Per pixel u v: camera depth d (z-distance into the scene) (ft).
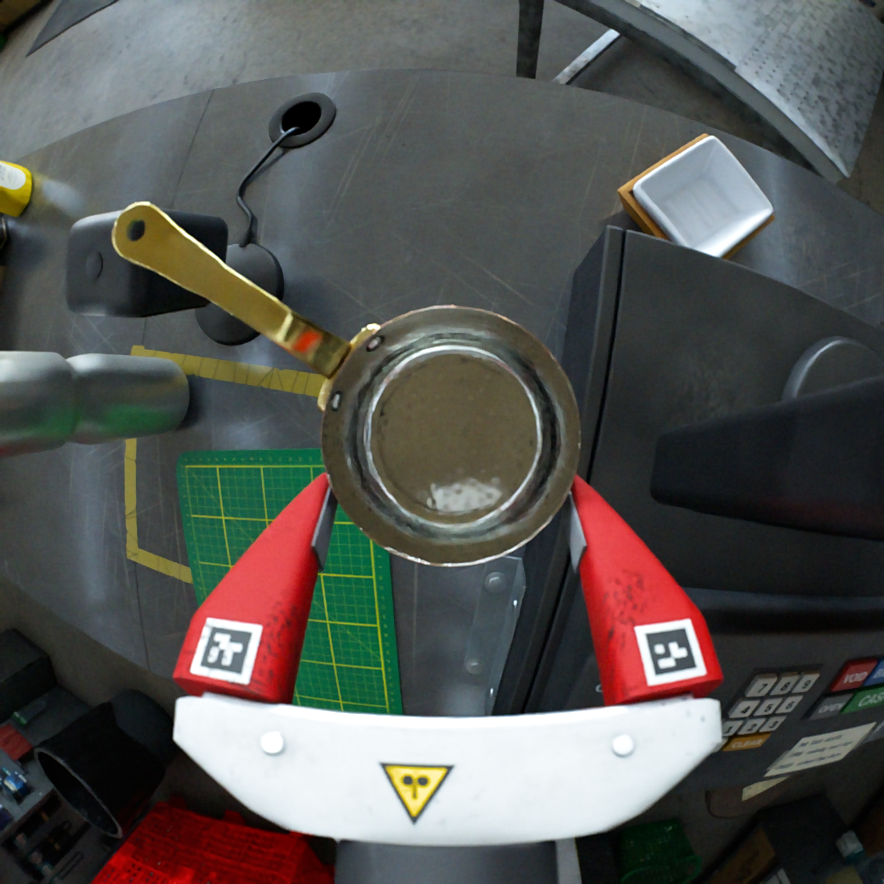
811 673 0.610
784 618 0.663
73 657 5.699
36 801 3.105
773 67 1.432
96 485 1.359
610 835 4.979
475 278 1.146
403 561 1.255
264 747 0.252
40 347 1.334
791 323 0.729
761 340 0.743
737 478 0.407
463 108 1.084
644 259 0.754
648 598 0.382
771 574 0.792
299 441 1.246
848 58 1.272
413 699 1.310
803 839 3.578
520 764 0.251
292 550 0.440
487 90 1.068
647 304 0.764
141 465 1.320
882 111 3.112
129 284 0.653
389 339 0.554
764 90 1.479
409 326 0.541
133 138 1.191
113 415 0.900
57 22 4.261
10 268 1.324
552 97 1.051
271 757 0.249
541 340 1.148
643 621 0.361
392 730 0.274
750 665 0.628
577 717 0.311
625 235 0.756
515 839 0.209
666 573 0.408
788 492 0.312
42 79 4.502
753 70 1.464
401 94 1.094
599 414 0.801
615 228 0.753
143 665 1.442
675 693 0.317
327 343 0.464
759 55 1.432
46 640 5.786
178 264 0.368
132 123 1.184
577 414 0.488
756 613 0.690
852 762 4.416
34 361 0.655
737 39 1.404
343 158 1.138
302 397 1.231
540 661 0.871
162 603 1.380
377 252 1.163
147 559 1.363
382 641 1.281
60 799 4.279
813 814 4.072
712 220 0.975
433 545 0.581
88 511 1.379
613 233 0.755
